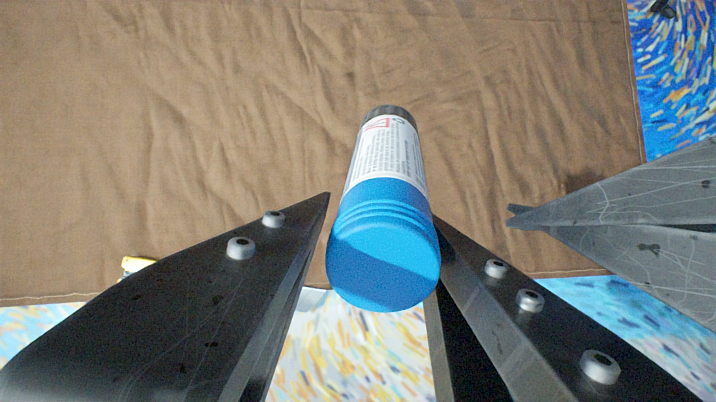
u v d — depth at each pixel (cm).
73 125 37.1
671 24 48.0
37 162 36.3
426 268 7.7
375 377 38.3
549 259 42.2
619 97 45.7
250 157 39.0
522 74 44.3
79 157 36.9
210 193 38.1
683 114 46.7
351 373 38.1
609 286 42.9
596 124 44.9
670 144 46.0
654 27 47.6
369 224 7.4
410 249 7.5
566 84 44.9
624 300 42.9
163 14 39.5
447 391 7.8
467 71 43.4
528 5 45.5
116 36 38.6
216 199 38.1
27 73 37.1
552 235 6.7
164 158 37.9
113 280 36.0
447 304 8.8
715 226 5.1
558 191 43.2
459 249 8.2
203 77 39.3
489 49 44.1
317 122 40.4
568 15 46.0
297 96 40.4
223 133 39.0
